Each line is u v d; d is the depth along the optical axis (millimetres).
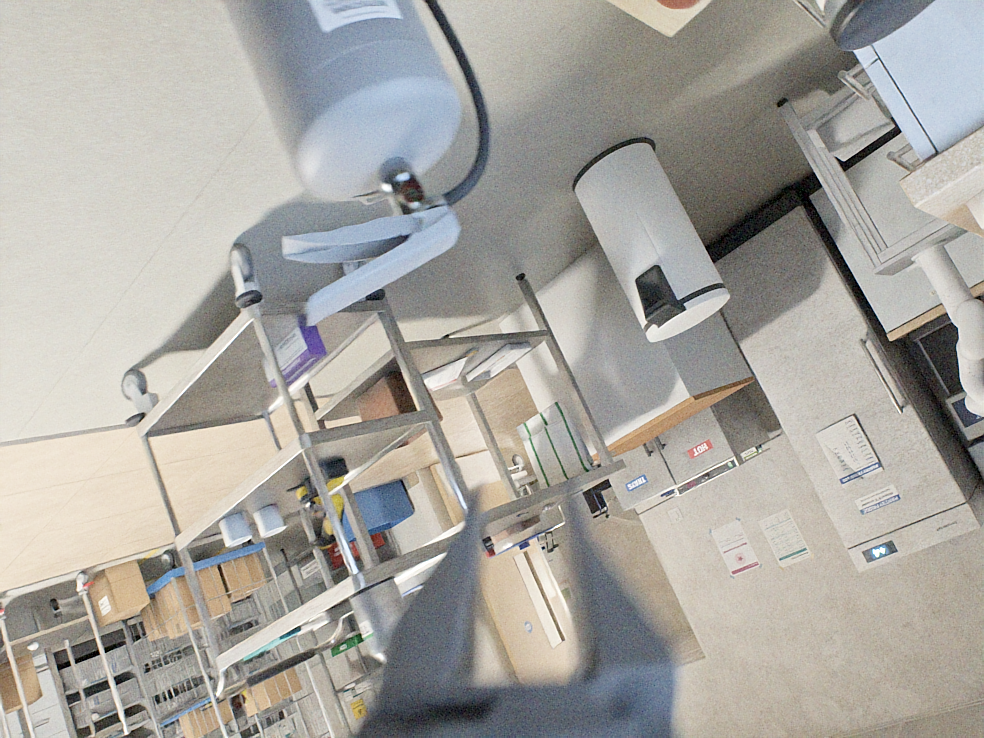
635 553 10777
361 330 2522
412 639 208
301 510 2758
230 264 2157
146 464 3419
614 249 2694
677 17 641
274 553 7191
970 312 2733
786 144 3468
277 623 2117
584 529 243
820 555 4712
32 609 4844
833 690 4735
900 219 3765
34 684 4720
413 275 2889
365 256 860
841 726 4726
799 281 4010
